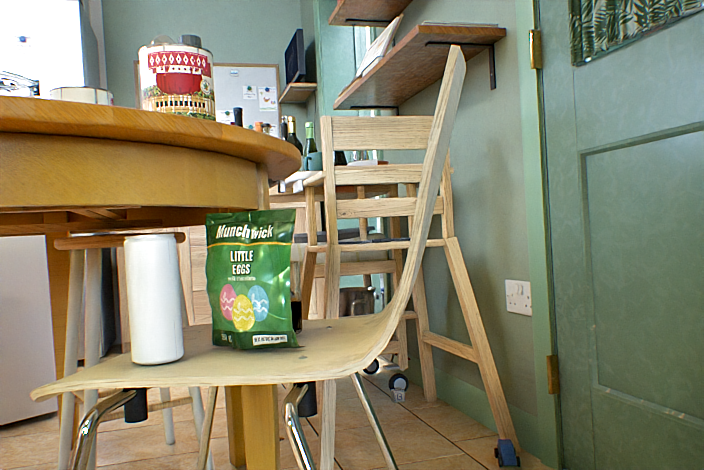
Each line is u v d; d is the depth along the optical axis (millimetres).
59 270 1792
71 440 1803
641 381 1199
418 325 2021
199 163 840
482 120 1731
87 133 687
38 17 3035
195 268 3438
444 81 596
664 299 1129
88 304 1449
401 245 1636
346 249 1595
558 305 1429
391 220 2183
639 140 1156
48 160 677
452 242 1667
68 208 810
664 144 1109
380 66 1807
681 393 1105
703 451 1052
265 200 1037
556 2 1374
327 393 1486
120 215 1493
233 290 737
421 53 1691
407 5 2219
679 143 1076
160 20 3829
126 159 740
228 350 768
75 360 1630
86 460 609
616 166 1232
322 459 1447
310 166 1933
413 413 1974
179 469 1600
